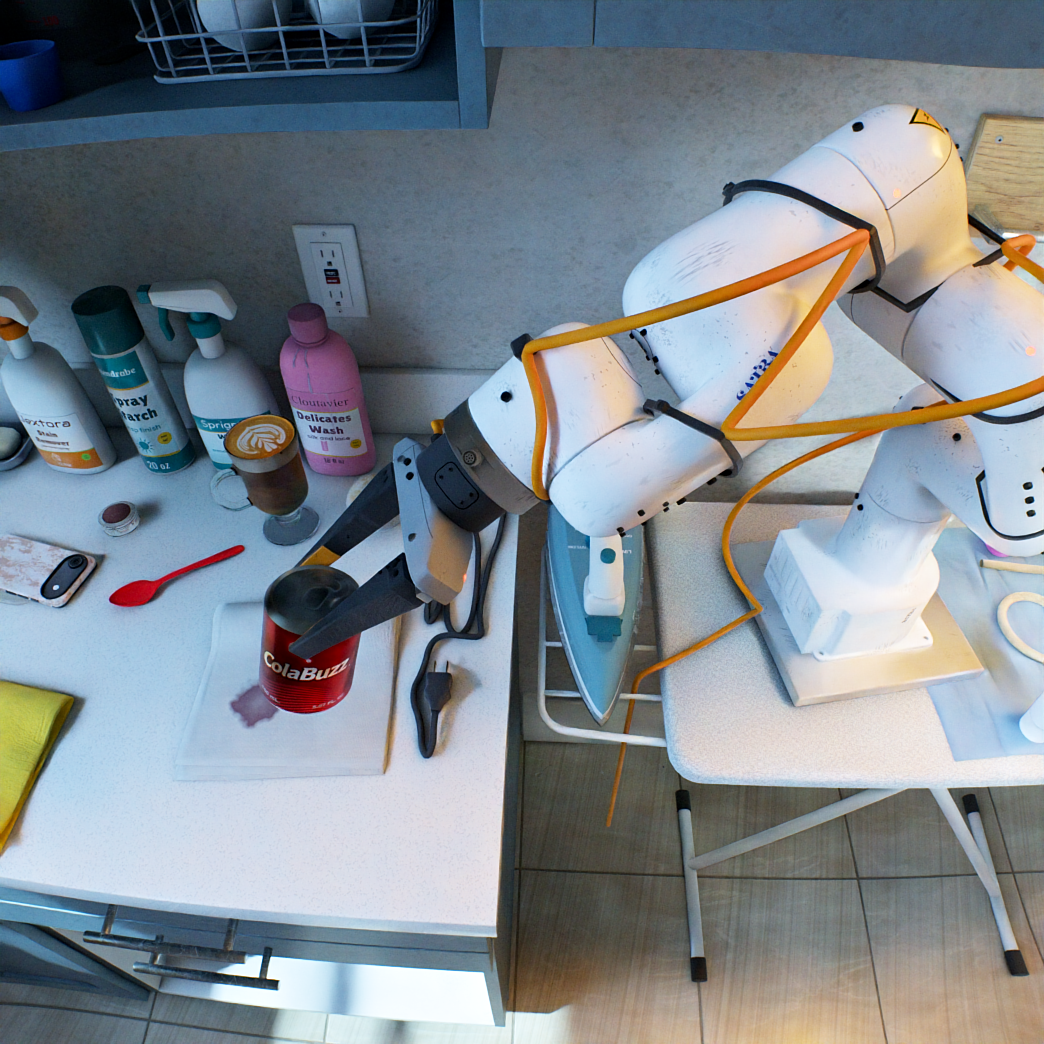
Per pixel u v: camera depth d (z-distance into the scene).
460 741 0.726
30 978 1.224
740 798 1.598
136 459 1.010
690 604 0.842
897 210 0.392
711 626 0.822
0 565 0.875
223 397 0.885
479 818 0.676
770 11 0.385
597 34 0.401
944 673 0.755
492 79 0.508
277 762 0.711
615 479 0.398
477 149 0.772
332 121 0.489
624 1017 1.327
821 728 0.739
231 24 0.519
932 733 0.731
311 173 0.798
